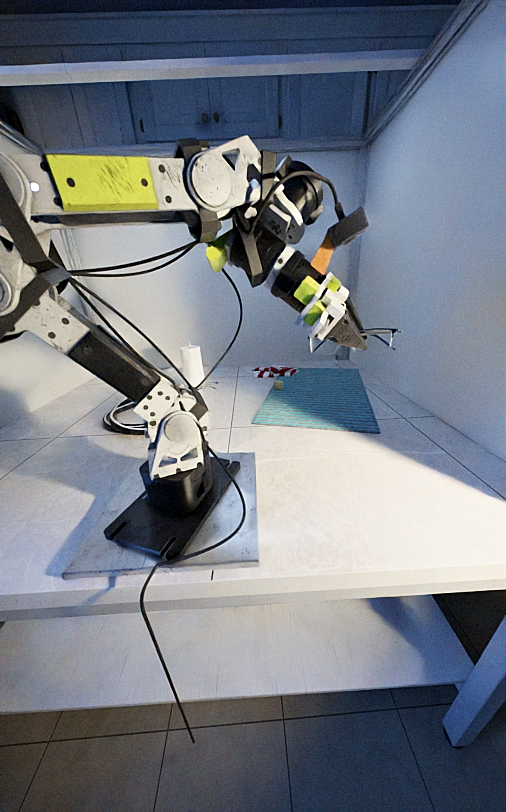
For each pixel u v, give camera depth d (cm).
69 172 22.4
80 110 131.1
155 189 25.5
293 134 138.8
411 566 32.3
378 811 55.6
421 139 68.2
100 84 127.8
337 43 126.0
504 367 49.2
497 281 49.6
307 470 50.5
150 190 25.0
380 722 66.9
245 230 30.1
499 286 49.3
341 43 126.1
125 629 68.5
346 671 59.0
